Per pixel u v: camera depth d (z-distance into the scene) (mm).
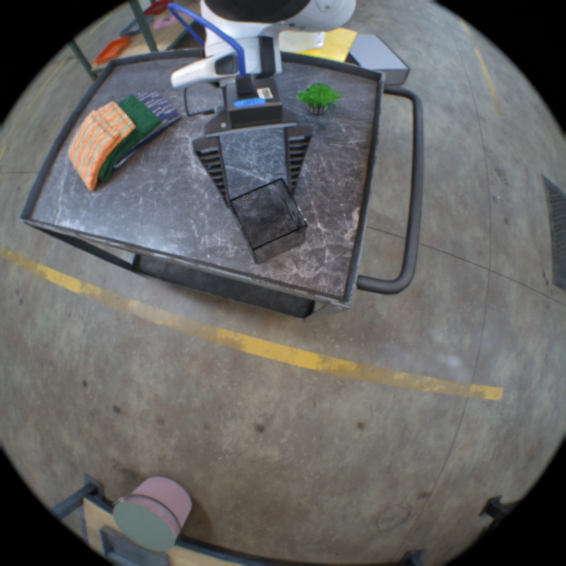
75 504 869
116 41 1315
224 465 1171
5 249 1362
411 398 1204
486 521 1029
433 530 1059
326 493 1139
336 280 429
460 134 1419
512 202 1348
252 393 1224
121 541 905
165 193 455
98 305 1291
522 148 1421
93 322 1278
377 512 1108
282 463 1171
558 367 1179
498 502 1019
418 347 1239
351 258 436
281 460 1173
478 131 1429
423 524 1074
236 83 176
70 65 1674
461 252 1303
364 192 452
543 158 1416
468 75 1533
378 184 1359
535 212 1340
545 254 1296
